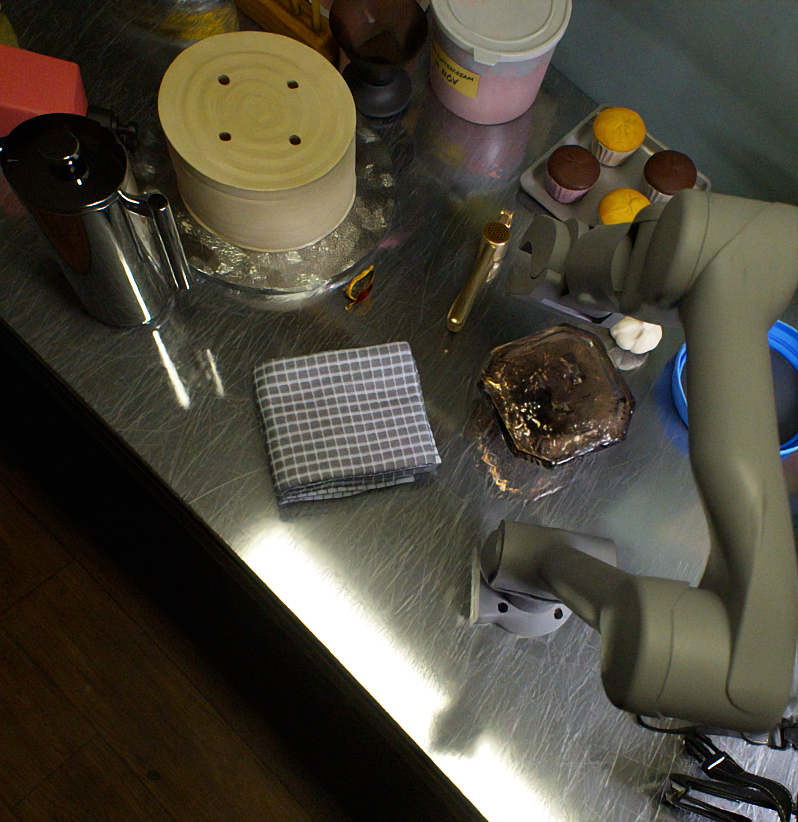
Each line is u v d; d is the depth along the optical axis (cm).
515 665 81.6
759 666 36.5
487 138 104.5
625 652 37.9
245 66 89.4
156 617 169.0
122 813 156.2
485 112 103.1
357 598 82.0
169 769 159.6
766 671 36.6
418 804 162.5
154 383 87.6
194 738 161.9
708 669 36.7
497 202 101.4
